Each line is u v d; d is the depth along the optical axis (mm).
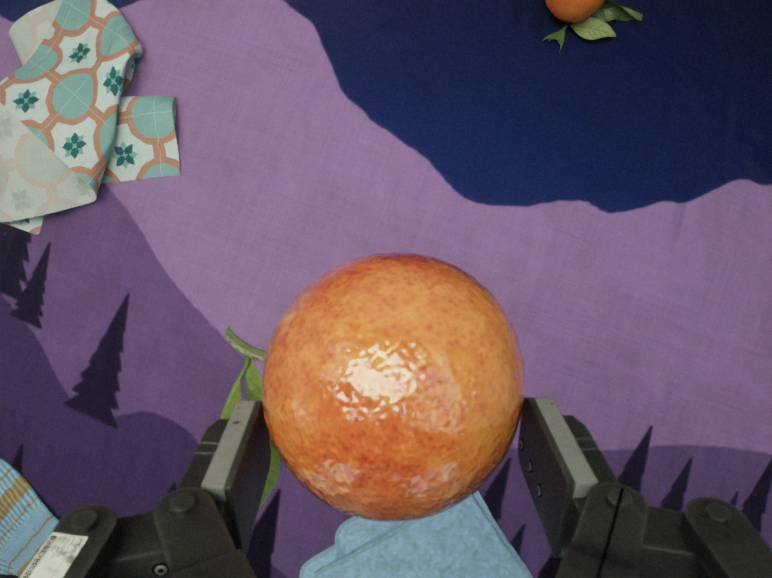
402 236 457
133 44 444
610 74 451
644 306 449
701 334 446
